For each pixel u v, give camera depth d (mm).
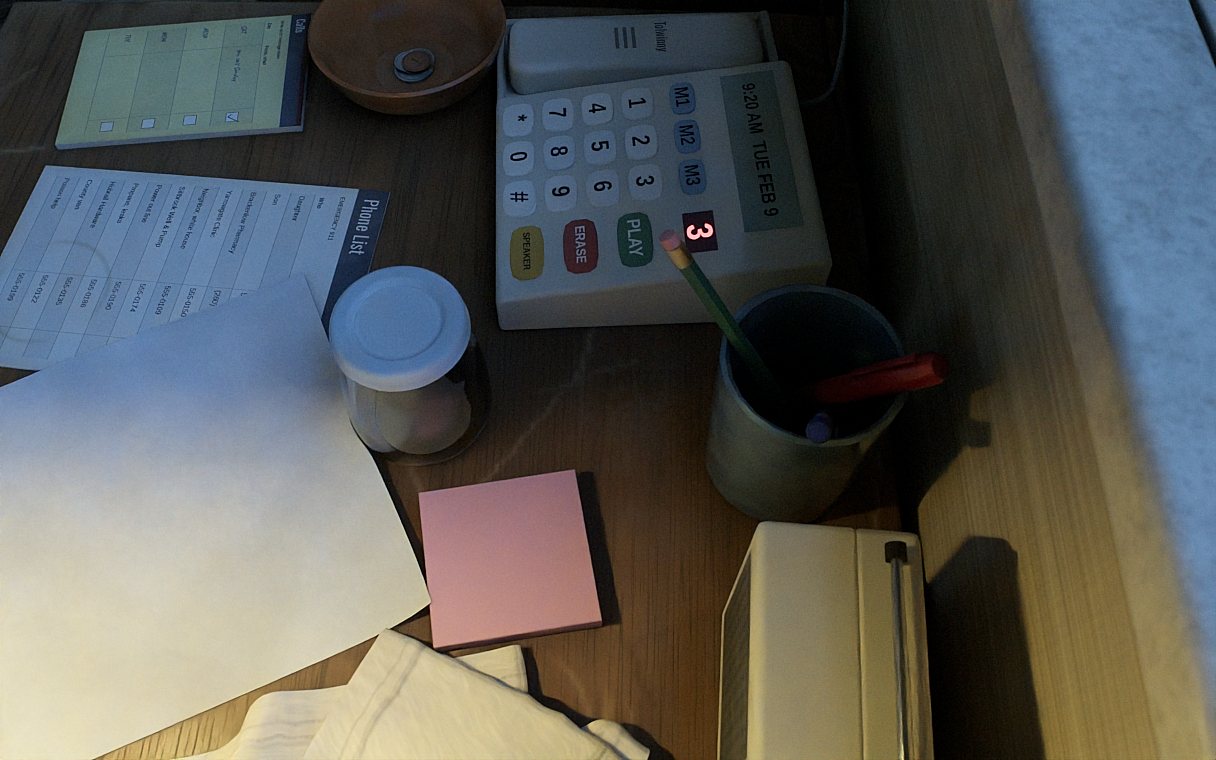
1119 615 299
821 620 350
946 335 470
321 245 574
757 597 356
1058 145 242
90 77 638
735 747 372
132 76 638
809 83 638
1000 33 279
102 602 470
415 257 571
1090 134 240
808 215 518
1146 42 257
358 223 582
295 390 526
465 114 626
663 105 570
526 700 431
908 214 538
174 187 597
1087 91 248
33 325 548
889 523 489
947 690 448
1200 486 194
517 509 483
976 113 438
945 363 394
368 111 628
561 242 532
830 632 348
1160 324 213
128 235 579
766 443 418
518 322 538
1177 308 215
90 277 564
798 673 341
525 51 597
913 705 335
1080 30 259
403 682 442
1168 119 243
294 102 624
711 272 509
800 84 638
